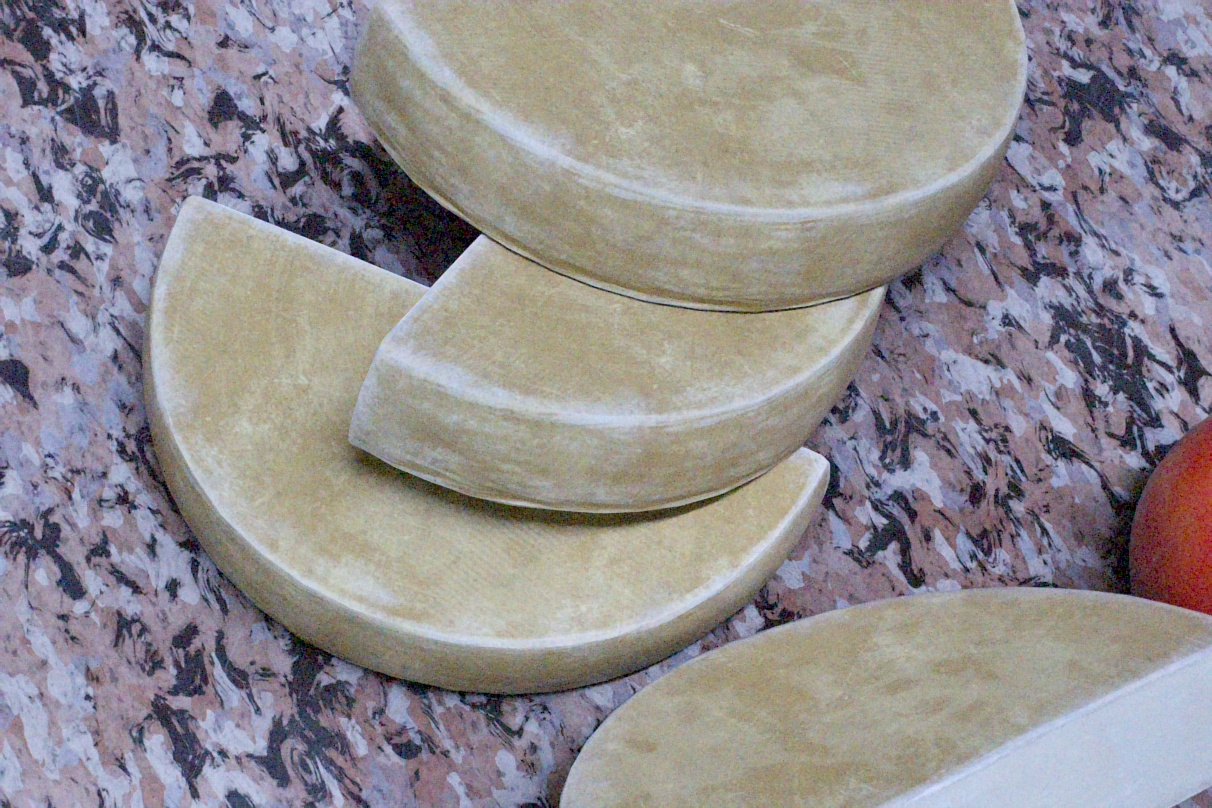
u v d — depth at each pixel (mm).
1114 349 563
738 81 495
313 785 500
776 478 508
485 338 472
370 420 474
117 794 495
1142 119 590
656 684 488
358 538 493
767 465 501
